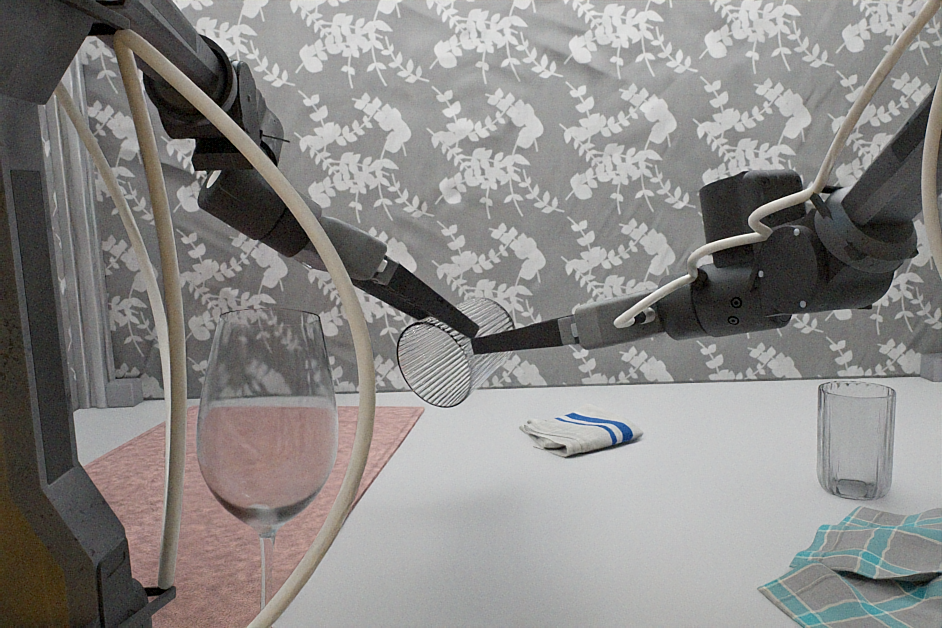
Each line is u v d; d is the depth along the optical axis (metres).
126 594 0.306
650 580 0.607
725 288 0.566
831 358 1.205
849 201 0.456
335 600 0.592
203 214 1.173
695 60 1.140
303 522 0.726
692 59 1.140
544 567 0.633
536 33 1.135
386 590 0.604
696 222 1.174
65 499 0.287
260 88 1.146
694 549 0.656
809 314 1.195
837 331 1.198
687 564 0.631
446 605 0.579
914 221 1.174
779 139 1.156
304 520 0.730
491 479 0.830
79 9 0.284
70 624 0.280
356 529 0.717
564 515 0.732
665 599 0.578
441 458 0.901
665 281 0.609
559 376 1.209
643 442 0.935
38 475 0.277
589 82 1.145
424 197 1.169
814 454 0.877
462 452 0.920
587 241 1.179
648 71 1.142
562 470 0.850
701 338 1.200
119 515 0.759
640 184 1.166
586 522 0.715
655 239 1.178
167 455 0.402
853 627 0.532
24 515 0.273
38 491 0.277
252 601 0.587
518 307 1.193
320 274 1.186
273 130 0.666
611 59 1.140
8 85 0.265
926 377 1.188
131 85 0.307
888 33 1.135
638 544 0.668
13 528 0.273
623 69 1.142
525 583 0.608
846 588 0.561
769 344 1.201
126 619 0.307
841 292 0.482
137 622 0.306
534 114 1.151
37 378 0.278
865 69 1.142
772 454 0.881
